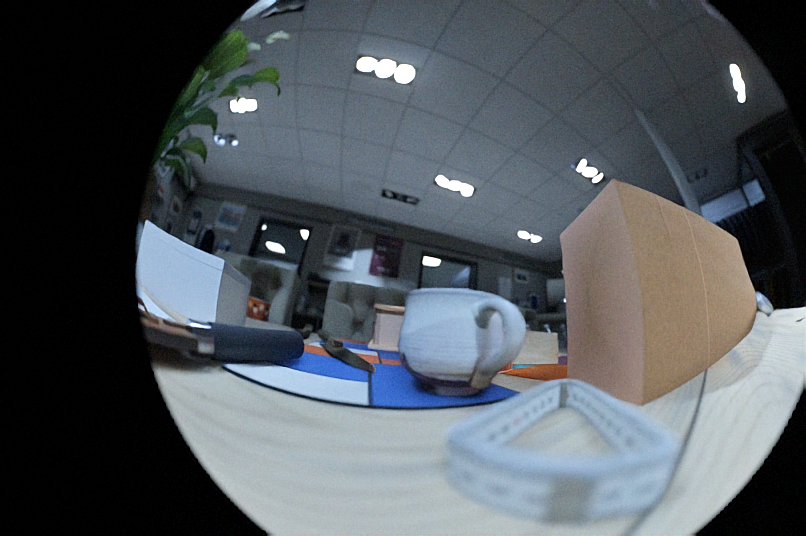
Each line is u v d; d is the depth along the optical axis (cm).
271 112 109.1
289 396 7.2
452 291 15.0
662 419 6.0
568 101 142.1
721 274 13.5
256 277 54.0
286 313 55.7
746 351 7.8
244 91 63.3
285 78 82.7
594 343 15.3
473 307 15.0
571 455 5.6
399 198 296.2
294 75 85.1
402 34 85.3
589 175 243.6
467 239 417.9
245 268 49.6
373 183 254.2
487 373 13.3
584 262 18.2
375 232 328.3
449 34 90.7
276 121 122.9
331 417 7.0
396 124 170.6
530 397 9.4
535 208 309.3
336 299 69.0
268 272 55.8
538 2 60.9
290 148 166.2
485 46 101.5
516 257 473.2
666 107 113.0
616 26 61.7
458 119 170.5
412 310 15.6
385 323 45.7
